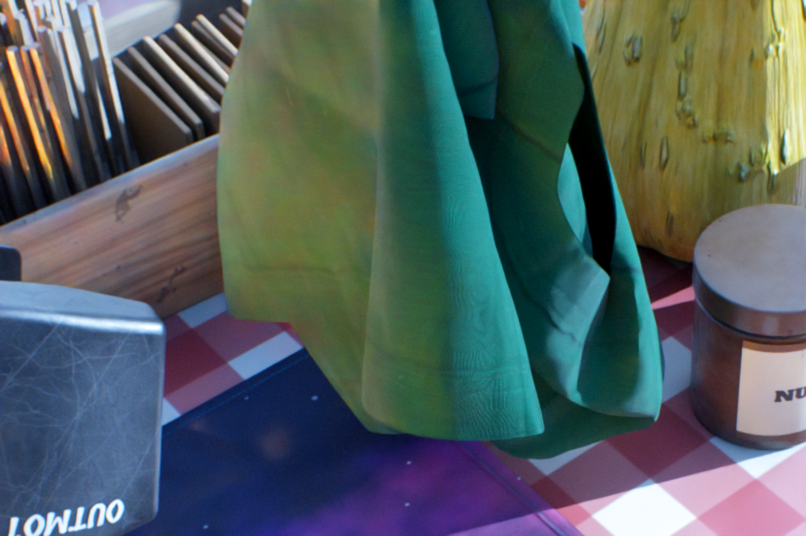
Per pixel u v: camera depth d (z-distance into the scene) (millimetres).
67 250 748
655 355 660
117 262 767
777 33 713
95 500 519
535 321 610
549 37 532
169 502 730
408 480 734
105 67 755
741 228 715
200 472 740
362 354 657
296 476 737
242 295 673
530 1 526
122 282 775
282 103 593
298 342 789
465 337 560
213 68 798
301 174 610
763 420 726
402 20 513
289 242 638
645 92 738
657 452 741
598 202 670
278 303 665
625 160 760
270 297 665
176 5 832
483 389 571
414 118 525
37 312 488
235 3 850
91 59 823
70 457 508
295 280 651
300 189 615
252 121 611
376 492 730
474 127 571
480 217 550
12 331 485
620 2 728
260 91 598
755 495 724
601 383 649
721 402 729
